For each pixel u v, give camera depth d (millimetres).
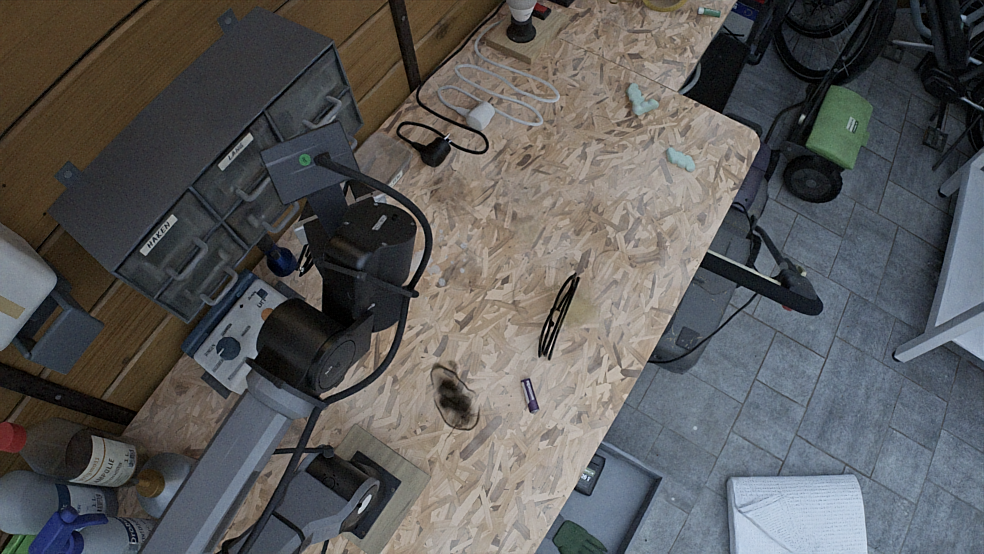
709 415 1721
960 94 1910
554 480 750
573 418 786
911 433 1671
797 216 2021
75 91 489
